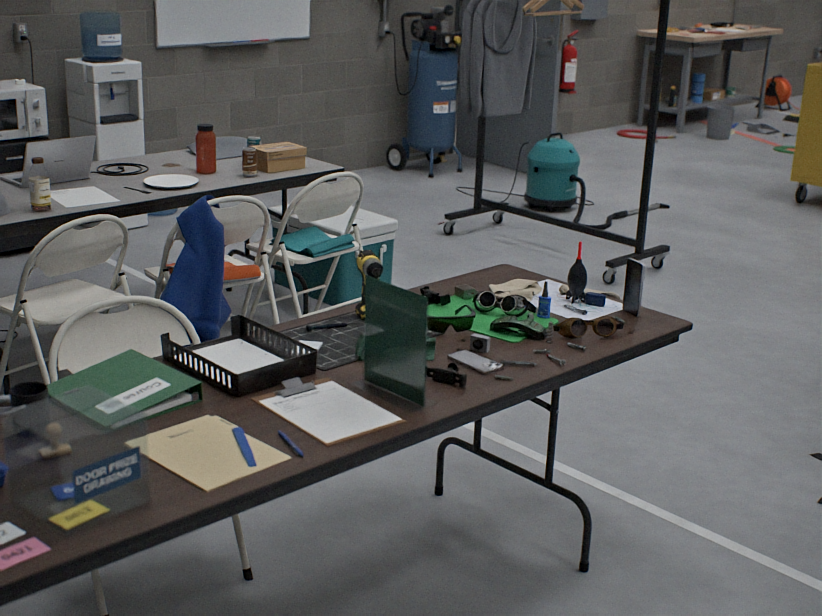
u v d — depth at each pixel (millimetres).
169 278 4343
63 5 6669
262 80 7775
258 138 5214
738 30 10718
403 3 8460
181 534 2299
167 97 7305
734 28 10929
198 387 2769
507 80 6670
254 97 7767
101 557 2140
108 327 3280
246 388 2802
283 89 7916
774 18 12056
